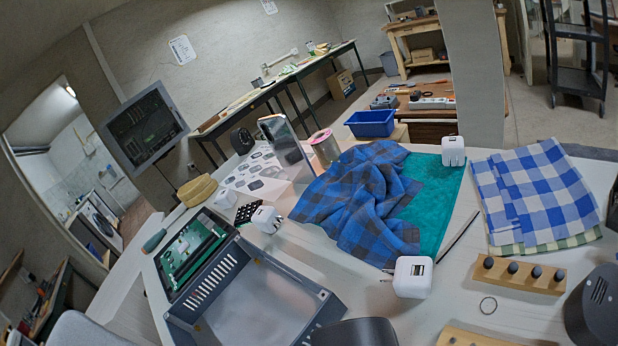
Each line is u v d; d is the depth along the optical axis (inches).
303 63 98.30
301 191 18.43
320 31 123.28
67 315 12.64
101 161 132.38
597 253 4.16
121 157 48.69
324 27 125.35
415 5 95.77
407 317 7.81
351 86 126.26
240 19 86.23
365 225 11.54
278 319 9.96
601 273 2.76
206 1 72.83
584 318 2.41
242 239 13.21
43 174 76.38
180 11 66.24
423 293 7.60
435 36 101.59
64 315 12.31
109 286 35.54
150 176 69.18
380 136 46.09
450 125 54.99
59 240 41.81
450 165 13.40
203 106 81.70
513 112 54.93
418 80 105.50
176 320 9.96
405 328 7.45
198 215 21.92
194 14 70.80
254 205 18.86
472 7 18.67
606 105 30.71
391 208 11.94
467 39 21.99
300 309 10.06
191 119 78.83
